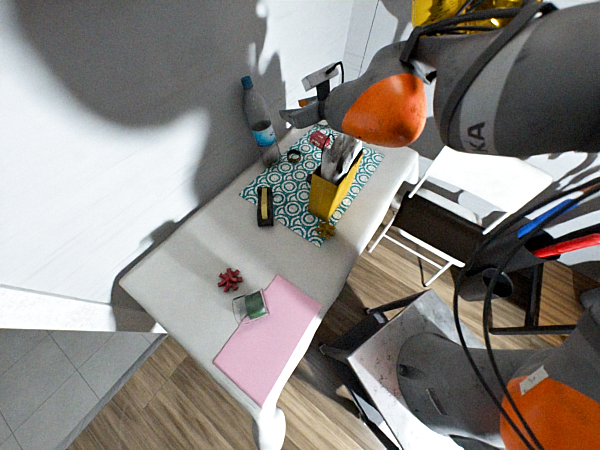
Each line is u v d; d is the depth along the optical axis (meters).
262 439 0.555
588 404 0.220
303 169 0.926
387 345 0.634
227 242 0.744
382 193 0.879
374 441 1.034
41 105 0.367
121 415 1.051
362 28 1.032
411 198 1.237
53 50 0.348
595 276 1.224
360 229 0.789
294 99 0.995
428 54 0.309
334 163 0.563
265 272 0.695
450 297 1.394
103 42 0.389
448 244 1.095
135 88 0.465
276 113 0.935
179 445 1.004
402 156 0.995
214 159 0.770
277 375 0.557
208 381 1.129
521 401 0.278
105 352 1.179
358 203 0.849
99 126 0.448
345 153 0.587
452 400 0.439
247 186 0.868
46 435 1.007
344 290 1.393
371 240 1.586
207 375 1.142
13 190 0.393
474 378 0.424
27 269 0.474
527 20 0.190
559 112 0.181
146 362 1.162
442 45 0.276
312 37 0.870
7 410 1.047
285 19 0.707
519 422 0.273
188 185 0.733
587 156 0.897
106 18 0.377
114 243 0.616
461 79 0.226
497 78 0.201
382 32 0.998
